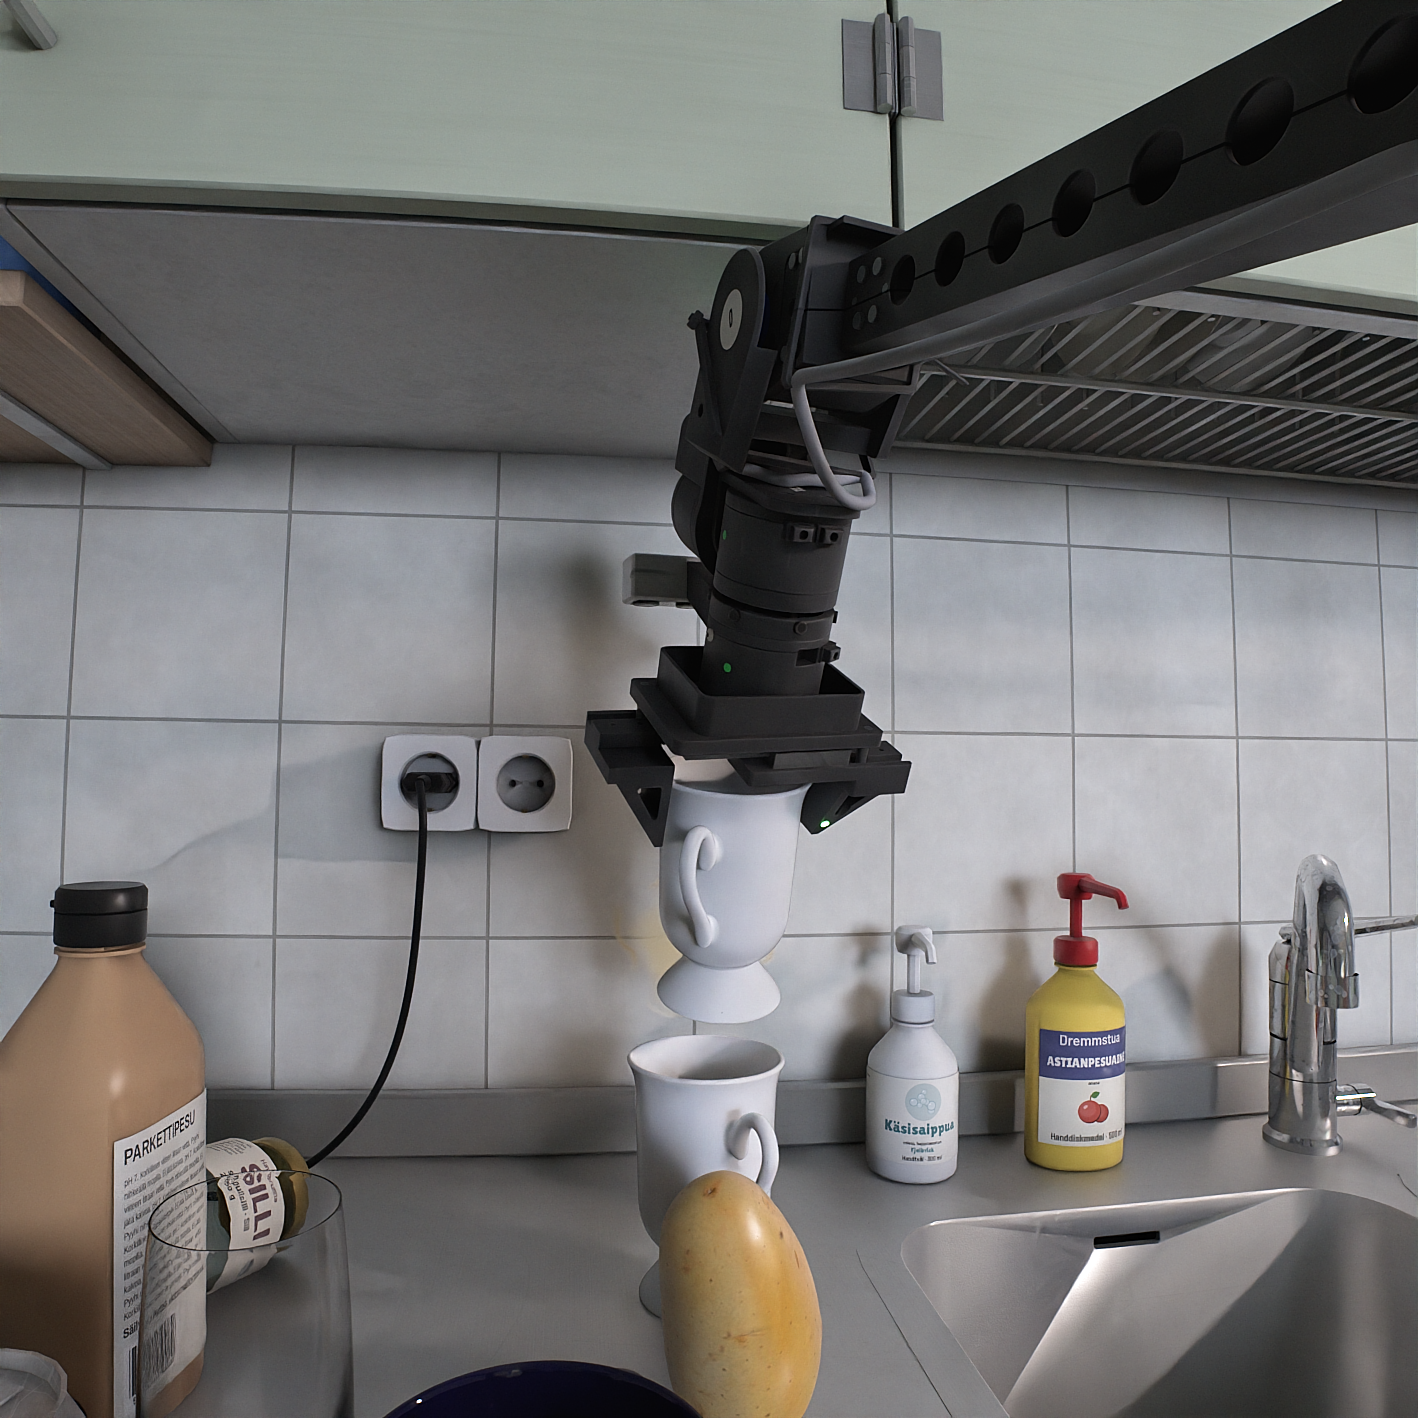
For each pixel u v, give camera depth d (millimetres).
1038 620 732
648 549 696
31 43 358
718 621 420
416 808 627
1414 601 779
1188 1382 558
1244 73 179
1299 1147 639
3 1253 314
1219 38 429
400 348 514
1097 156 218
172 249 408
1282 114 197
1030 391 743
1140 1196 578
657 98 390
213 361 526
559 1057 665
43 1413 210
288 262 421
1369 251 432
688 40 394
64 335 458
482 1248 514
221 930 641
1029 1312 551
